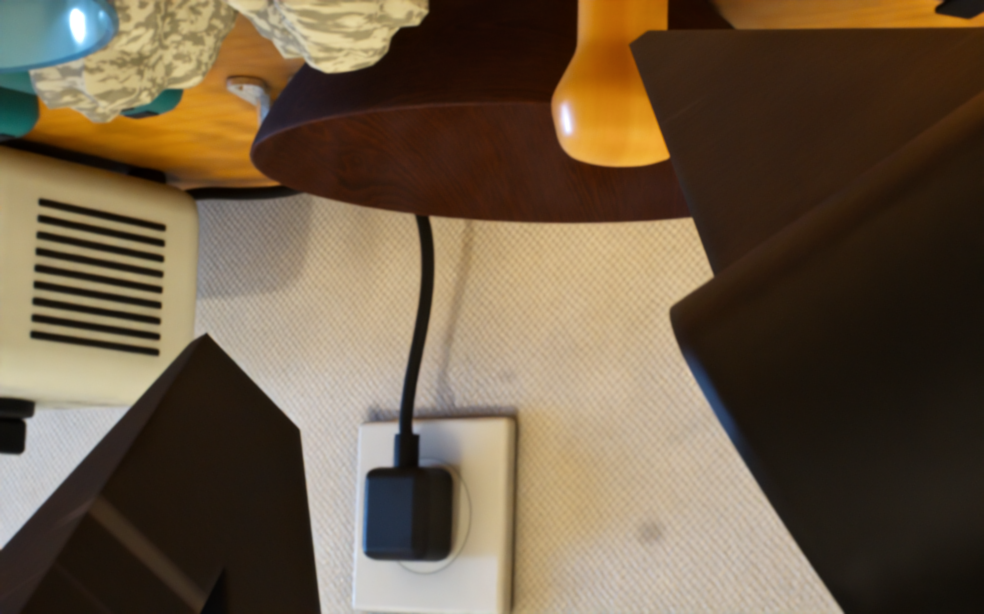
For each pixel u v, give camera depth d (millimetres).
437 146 683
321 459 910
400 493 835
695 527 784
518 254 855
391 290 897
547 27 541
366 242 910
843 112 85
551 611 821
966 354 52
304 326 927
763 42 103
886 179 56
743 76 100
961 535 51
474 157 689
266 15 495
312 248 930
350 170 668
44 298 806
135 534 116
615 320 820
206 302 969
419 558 829
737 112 96
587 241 834
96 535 112
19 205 798
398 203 685
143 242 849
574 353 830
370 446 881
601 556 809
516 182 695
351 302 911
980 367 51
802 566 753
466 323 868
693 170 92
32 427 1037
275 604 125
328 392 912
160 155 852
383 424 878
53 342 808
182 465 123
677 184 680
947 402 52
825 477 52
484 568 833
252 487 129
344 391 906
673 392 798
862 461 52
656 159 441
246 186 916
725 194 86
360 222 914
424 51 542
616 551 805
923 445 52
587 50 437
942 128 57
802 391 53
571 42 537
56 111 775
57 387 819
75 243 819
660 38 120
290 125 561
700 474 785
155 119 784
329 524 902
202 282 973
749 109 95
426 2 499
